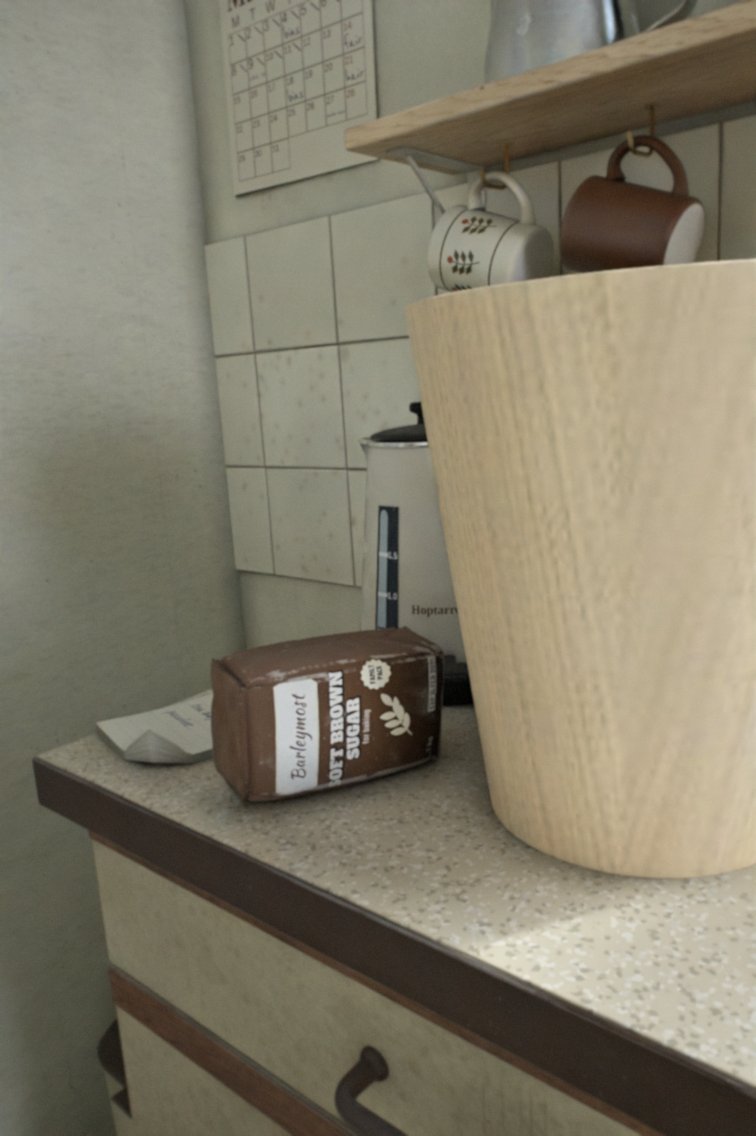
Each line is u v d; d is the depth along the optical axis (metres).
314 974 0.525
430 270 0.831
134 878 0.648
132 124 1.095
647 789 0.433
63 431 1.061
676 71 0.637
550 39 0.675
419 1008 0.465
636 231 0.692
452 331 0.415
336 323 1.067
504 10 0.700
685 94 0.693
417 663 0.566
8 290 0.995
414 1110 0.488
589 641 0.417
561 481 0.397
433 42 0.909
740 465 0.378
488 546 0.440
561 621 0.421
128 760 0.634
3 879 1.054
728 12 0.571
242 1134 0.619
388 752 0.568
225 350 1.206
